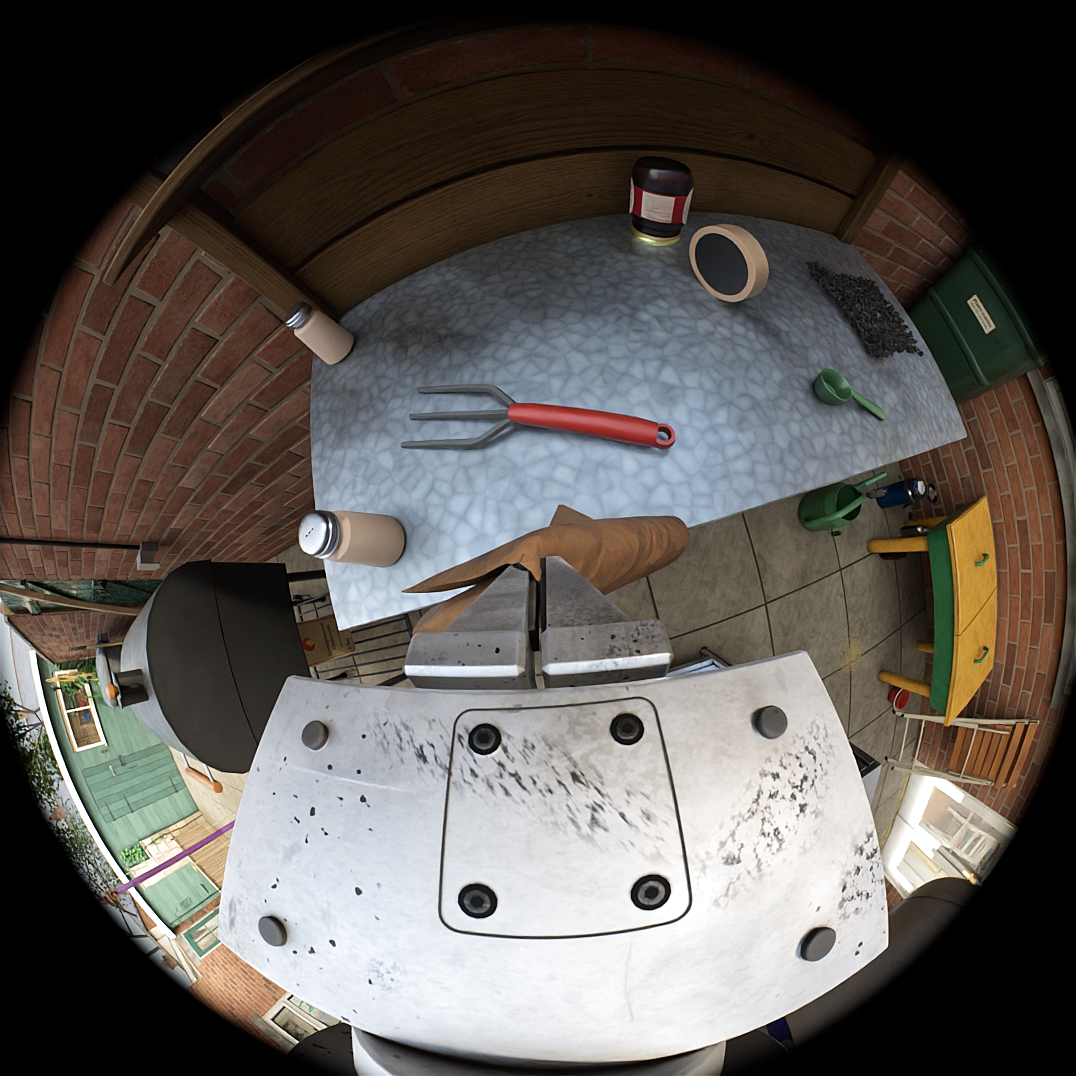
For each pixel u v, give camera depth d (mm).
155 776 1554
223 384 354
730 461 258
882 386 211
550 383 289
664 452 270
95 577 448
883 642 870
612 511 277
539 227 296
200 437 426
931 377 176
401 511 312
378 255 270
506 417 277
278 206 117
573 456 284
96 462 201
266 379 416
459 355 307
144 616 251
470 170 177
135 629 270
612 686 51
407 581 309
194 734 251
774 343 245
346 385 334
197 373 286
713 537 1052
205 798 1868
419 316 319
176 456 414
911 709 779
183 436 385
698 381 263
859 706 882
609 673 60
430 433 309
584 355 283
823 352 231
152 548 608
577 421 256
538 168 189
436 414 297
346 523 229
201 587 355
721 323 257
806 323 234
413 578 308
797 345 239
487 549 295
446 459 305
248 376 379
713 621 1045
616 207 263
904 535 835
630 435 253
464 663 62
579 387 284
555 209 264
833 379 219
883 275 242
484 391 287
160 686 222
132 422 236
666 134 115
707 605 1051
